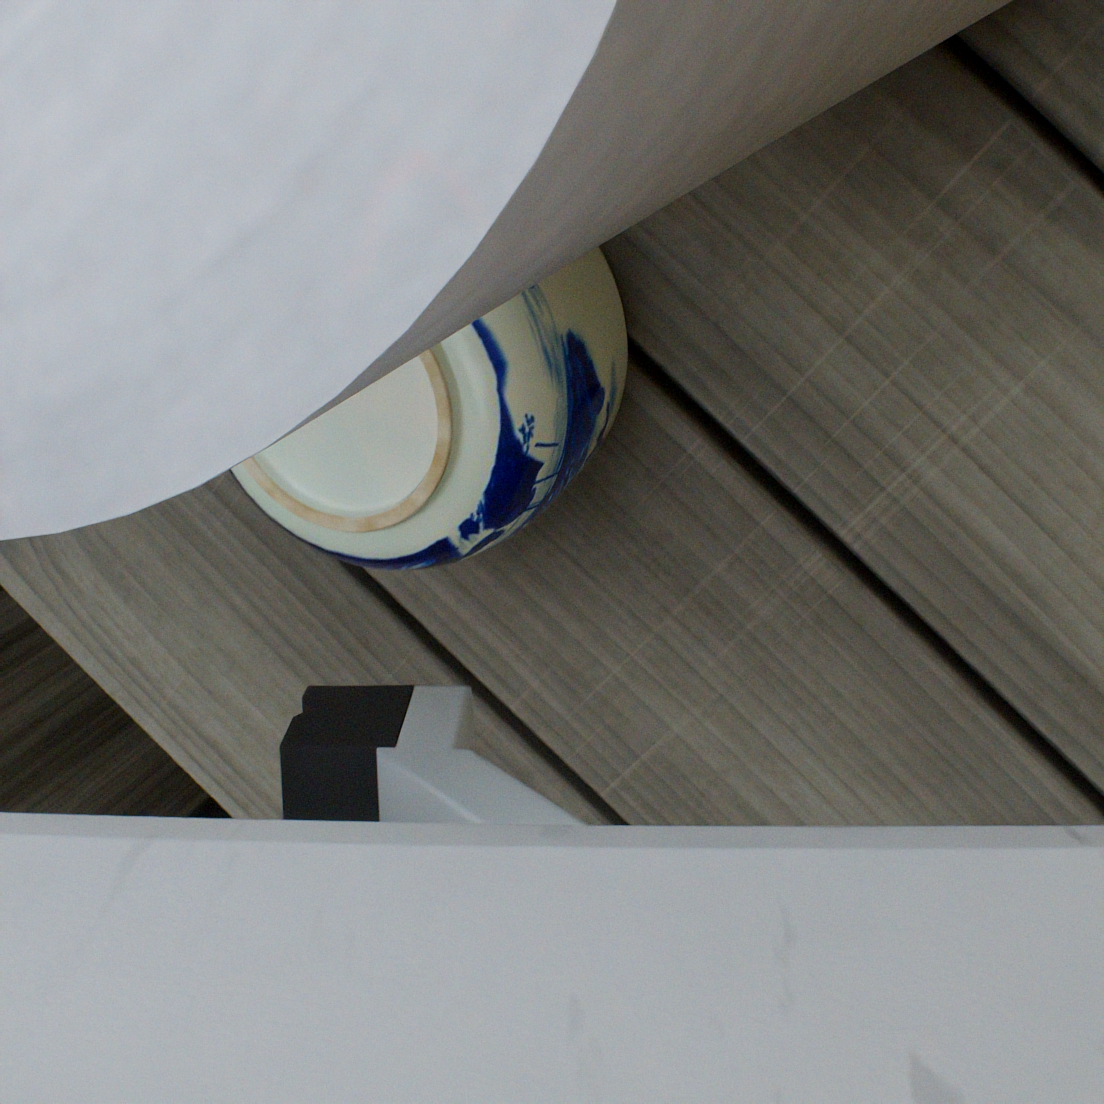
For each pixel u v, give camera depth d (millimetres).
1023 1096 79
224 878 100
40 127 97
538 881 100
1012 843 104
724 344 338
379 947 93
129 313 100
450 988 89
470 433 313
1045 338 312
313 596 402
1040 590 330
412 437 318
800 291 327
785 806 372
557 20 83
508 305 308
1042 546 327
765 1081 81
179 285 97
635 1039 84
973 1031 85
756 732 368
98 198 98
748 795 374
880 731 355
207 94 92
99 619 433
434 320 97
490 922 95
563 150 89
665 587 363
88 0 93
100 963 91
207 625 419
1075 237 303
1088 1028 84
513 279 109
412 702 152
